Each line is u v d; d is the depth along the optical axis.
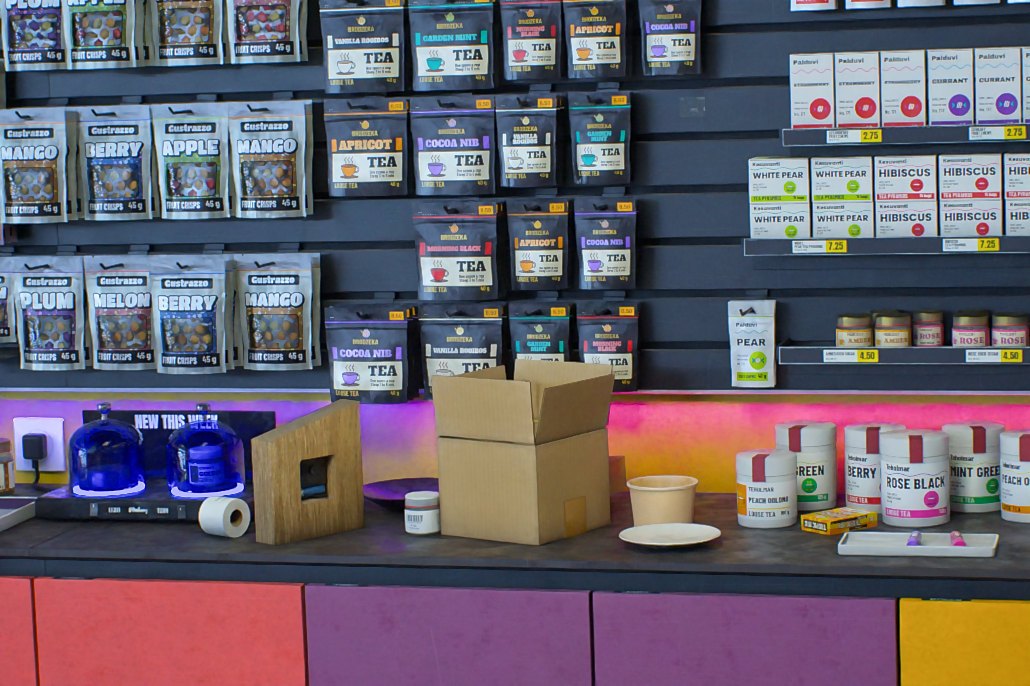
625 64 3.621
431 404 3.867
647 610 3.307
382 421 3.891
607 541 3.436
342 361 3.776
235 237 3.893
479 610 3.367
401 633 3.400
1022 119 3.511
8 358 4.015
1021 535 3.379
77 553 3.507
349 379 3.773
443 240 3.719
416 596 3.388
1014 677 3.193
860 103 3.536
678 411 3.767
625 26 3.612
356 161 3.765
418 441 3.880
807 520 3.455
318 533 3.537
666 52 3.624
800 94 3.558
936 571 3.198
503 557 3.356
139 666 3.508
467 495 3.483
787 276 3.678
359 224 3.839
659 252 3.723
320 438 3.528
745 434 3.745
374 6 3.729
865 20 3.618
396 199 3.819
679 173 3.700
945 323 3.628
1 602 3.551
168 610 3.486
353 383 3.772
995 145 3.573
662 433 3.778
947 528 3.442
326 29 3.751
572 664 3.343
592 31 3.617
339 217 3.845
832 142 3.538
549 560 3.330
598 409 3.504
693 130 3.687
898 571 3.211
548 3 3.667
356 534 3.545
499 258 3.732
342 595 3.416
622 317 3.703
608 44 3.614
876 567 3.218
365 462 3.906
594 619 3.327
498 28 3.714
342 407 3.558
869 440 3.547
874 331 3.611
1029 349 3.494
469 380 3.447
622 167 3.660
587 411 3.484
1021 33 3.548
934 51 3.500
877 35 3.601
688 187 3.716
